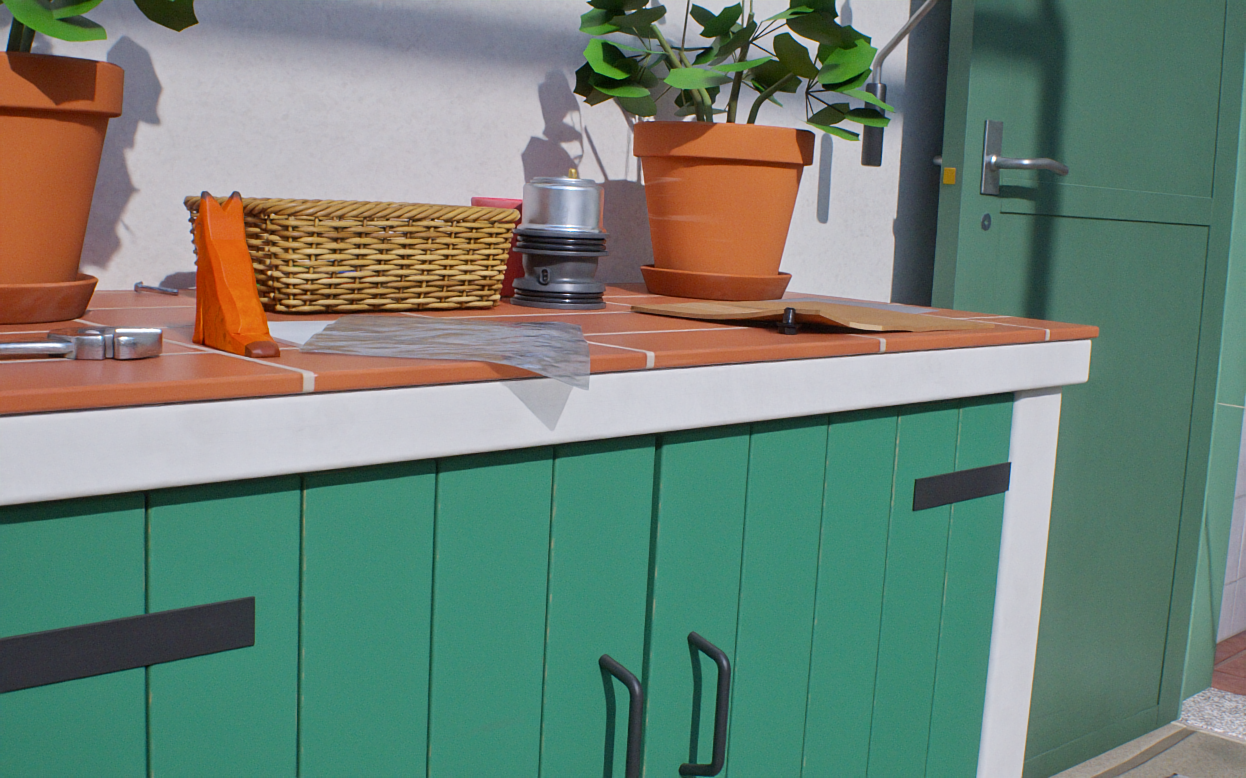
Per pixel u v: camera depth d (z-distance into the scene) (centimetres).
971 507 141.6
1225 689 296.3
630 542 108.3
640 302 148.2
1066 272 226.7
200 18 135.3
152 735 82.6
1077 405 234.1
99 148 105.2
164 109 134.1
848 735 132.0
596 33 154.8
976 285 210.2
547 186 134.3
